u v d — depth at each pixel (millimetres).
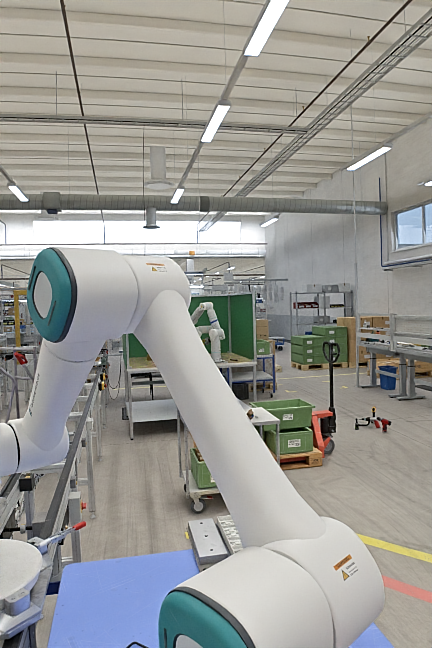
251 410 3818
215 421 874
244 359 6353
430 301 10181
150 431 6118
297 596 629
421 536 3142
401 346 7497
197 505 3630
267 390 8789
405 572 2721
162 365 973
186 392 920
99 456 4968
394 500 3751
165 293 1013
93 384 4621
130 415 5722
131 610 1135
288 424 4730
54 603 2515
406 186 10861
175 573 1300
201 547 1383
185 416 926
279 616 594
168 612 633
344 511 3593
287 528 760
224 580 646
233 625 564
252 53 4097
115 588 1230
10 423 1172
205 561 1333
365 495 3878
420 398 7618
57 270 864
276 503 790
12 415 7188
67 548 3127
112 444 5567
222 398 904
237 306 6890
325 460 4794
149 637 1035
